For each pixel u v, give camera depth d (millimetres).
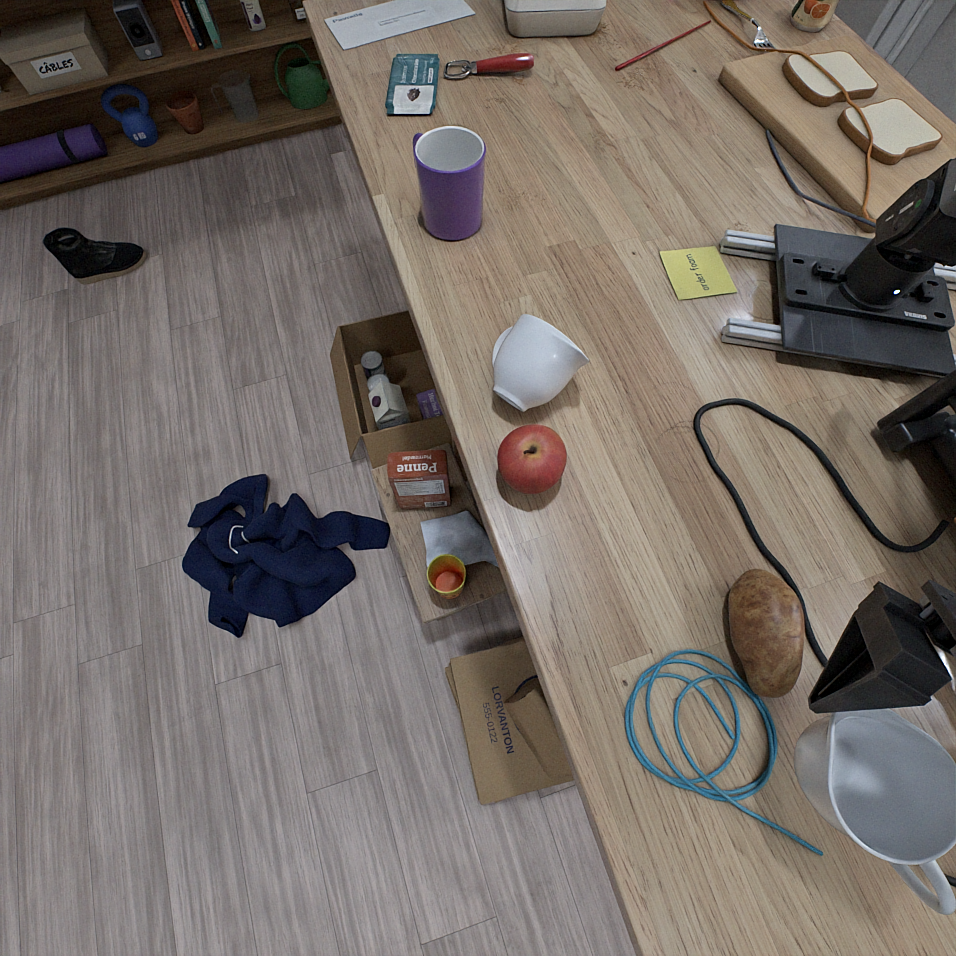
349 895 1120
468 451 516
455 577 1130
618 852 388
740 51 769
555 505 494
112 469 1516
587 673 437
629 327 571
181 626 1343
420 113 709
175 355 1666
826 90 677
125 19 1582
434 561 1028
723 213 636
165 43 1739
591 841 1153
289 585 1360
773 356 555
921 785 309
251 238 1856
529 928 1093
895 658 239
